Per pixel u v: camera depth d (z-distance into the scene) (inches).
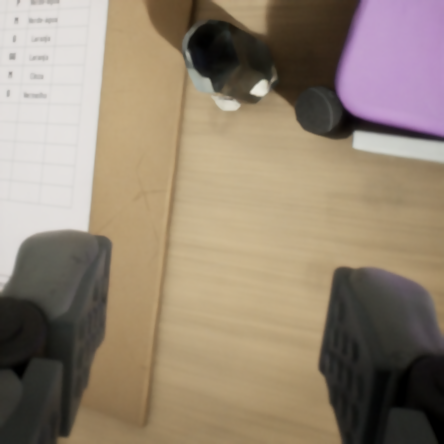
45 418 2.55
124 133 10.69
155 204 10.18
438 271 8.23
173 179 10.20
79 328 3.12
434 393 2.75
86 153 10.93
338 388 3.48
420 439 2.55
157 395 9.78
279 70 9.74
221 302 9.54
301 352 8.87
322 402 8.63
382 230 8.64
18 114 11.81
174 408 9.61
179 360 9.70
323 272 8.92
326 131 7.98
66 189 11.00
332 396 3.49
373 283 3.51
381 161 8.80
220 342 9.45
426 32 7.38
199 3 10.61
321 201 9.10
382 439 3.03
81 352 3.19
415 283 3.63
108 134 10.84
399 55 7.48
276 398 8.93
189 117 10.33
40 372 2.71
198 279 9.78
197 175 10.09
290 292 9.08
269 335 9.12
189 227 10.00
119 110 10.82
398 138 7.48
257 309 9.27
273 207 9.42
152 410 9.77
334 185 9.05
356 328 3.28
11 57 12.14
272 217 9.40
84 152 10.95
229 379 9.29
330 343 3.63
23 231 11.29
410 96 7.35
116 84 10.94
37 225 11.16
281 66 9.73
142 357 9.83
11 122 11.86
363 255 8.70
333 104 7.99
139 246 10.19
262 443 8.91
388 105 7.45
